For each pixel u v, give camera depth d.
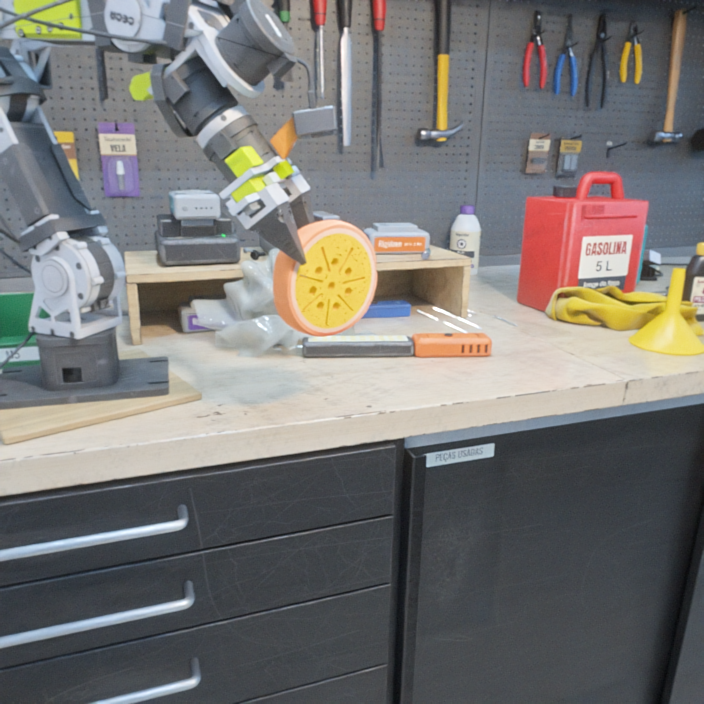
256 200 0.582
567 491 0.964
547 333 1.088
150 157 1.351
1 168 0.699
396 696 0.912
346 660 0.843
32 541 0.651
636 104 1.716
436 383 0.846
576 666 1.098
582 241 1.155
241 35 0.565
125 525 0.680
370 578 0.815
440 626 0.959
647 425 0.980
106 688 0.732
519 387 0.836
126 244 1.409
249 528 0.733
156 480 0.680
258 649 0.789
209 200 1.016
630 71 1.707
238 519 0.725
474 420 0.802
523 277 1.273
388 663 0.896
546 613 1.031
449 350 0.946
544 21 1.558
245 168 0.577
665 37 1.685
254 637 0.781
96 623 0.662
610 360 0.950
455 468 0.878
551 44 1.582
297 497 0.742
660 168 1.806
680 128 1.788
